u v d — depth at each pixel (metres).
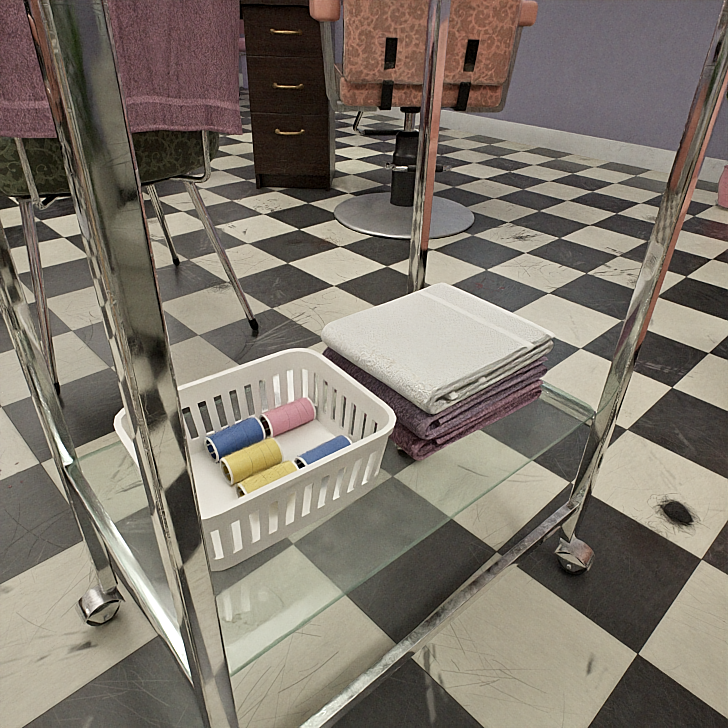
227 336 1.498
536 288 1.799
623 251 2.089
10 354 1.397
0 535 0.936
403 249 2.050
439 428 0.654
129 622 0.813
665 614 0.845
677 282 1.866
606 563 0.919
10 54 0.904
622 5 2.979
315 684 0.746
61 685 0.737
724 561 0.929
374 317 0.747
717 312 1.689
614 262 1.997
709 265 1.996
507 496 1.039
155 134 1.180
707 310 1.699
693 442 1.181
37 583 0.862
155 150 1.193
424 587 0.873
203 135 1.229
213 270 1.852
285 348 1.454
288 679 0.751
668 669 0.775
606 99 3.200
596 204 2.572
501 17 1.767
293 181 2.650
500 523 0.984
